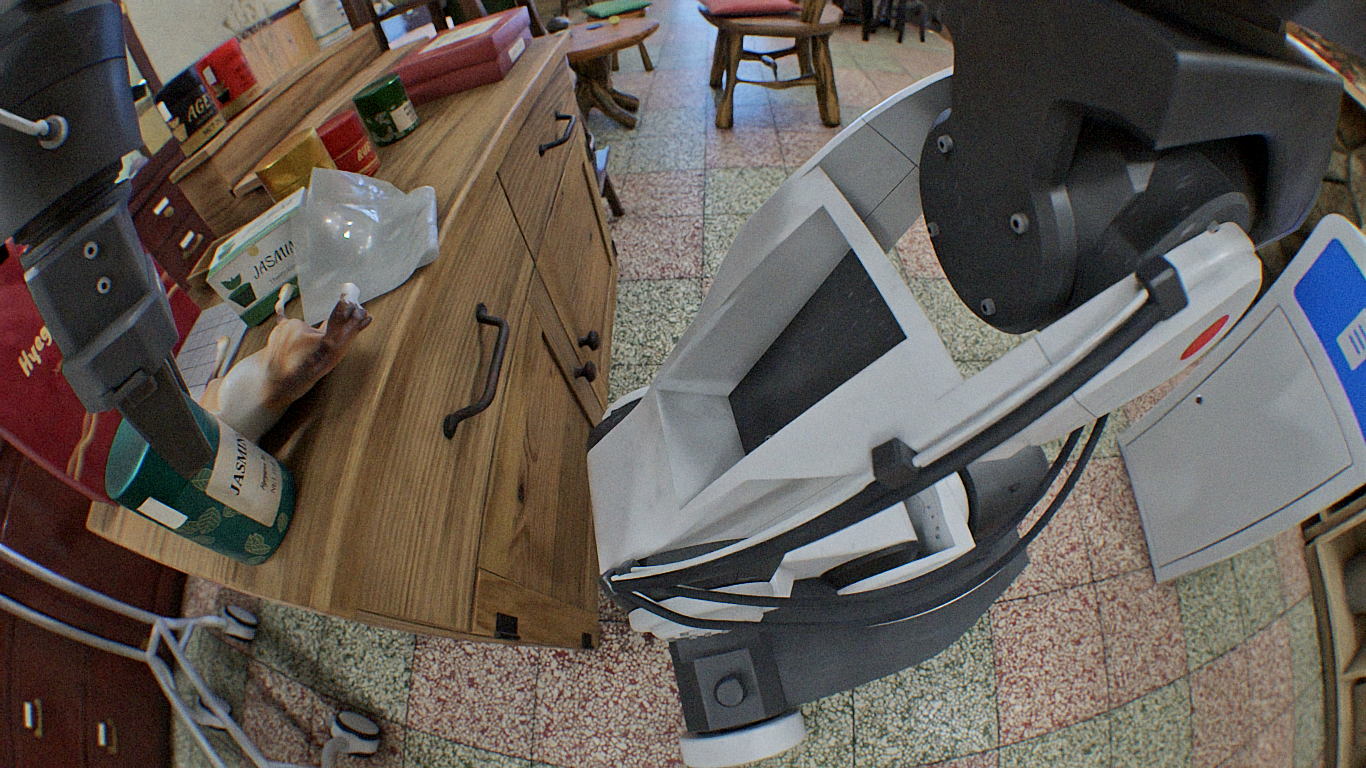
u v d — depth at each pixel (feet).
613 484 1.065
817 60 5.053
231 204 1.225
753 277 0.762
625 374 3.687
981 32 0.346
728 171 5.190
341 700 2.323
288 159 0.882
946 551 1.723
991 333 3.655
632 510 0.984
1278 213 0.301
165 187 2.444
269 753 1.972
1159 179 0.322
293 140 0.932
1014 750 1.940
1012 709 2.093
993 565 0.849
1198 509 1.975
